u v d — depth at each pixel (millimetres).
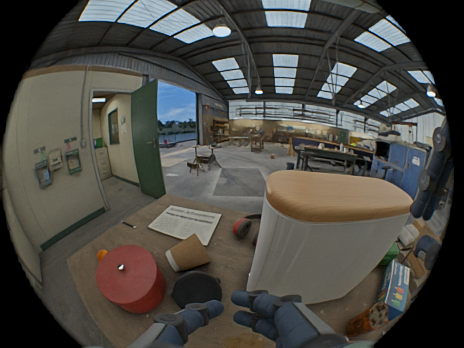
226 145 9624
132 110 1799
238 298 75
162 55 4410
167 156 6013
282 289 164
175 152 7086
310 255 125
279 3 1338
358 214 94
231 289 263
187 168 3975
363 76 3533
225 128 12747
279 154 6269
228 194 2367
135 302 134
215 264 348
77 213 1020
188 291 189
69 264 144
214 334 133
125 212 1646
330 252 117
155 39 3013
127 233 425
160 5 1148
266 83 8827
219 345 103
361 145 6054
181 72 6285
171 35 3069
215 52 5520
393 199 84
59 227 643
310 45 3446
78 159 1059
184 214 593
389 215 76
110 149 2853
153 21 1804
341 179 176
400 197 80
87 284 133
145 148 1880
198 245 322
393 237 75
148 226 483
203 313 60
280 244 141
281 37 3521
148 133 1752
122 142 2448
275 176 197
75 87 681
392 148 1705
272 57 5457
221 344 106
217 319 175
